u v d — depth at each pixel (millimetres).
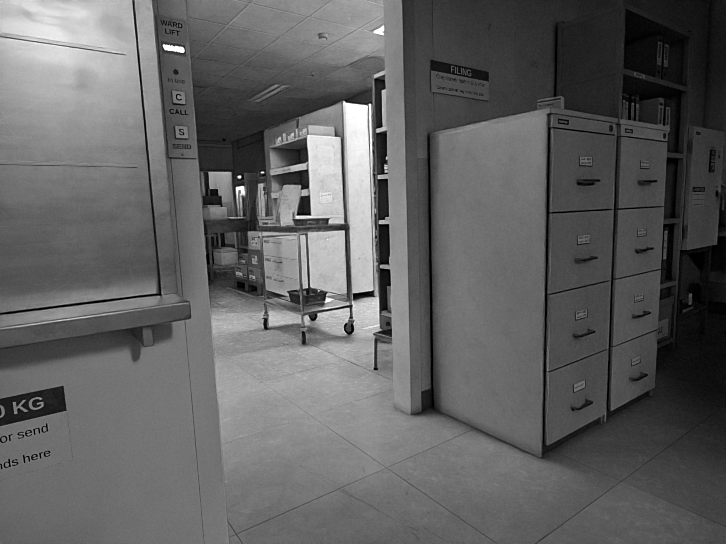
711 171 3137
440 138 2100
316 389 2635
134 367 838
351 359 3138
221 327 4134
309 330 3931
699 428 2046
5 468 740
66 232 741
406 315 2213
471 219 2004
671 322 3081
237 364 3114
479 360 2051
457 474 1758
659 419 2142
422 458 1877
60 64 717
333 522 1512
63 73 721
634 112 2694
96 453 814
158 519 886
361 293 5530
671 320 3079
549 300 1759
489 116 2410
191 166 864
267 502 1627
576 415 1944
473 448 1941
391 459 1878
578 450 1899
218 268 6913
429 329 2294
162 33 813
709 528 1427
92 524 821
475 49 2308
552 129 1677
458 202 2054
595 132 1843
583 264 1871
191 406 904
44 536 780
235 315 4597
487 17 2337
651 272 2232
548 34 2635
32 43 695
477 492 1644
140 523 868
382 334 2837
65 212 738
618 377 2131
